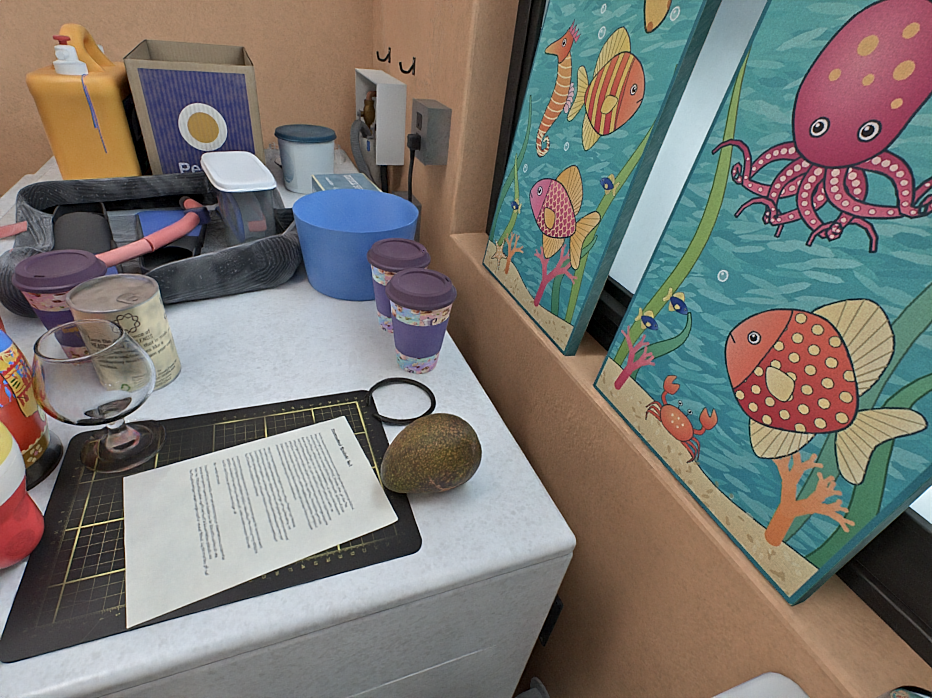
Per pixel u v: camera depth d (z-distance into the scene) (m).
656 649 0.574
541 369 0.745
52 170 1.091
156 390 0.543
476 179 0.982
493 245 0.877
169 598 0.361
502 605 0.460
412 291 0.549
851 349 0.367
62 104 0.856
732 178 0.449
